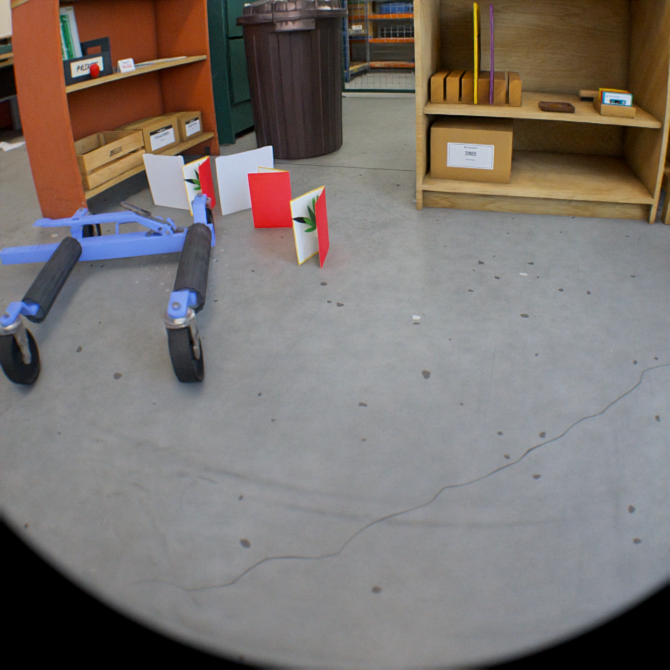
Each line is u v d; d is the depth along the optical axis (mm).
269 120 1999
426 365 790
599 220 1322
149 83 2047
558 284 1011
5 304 893
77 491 447
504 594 339
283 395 721
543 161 1626
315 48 1905
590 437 570
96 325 872
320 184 1732
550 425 613
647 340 767
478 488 517
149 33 1993
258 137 2109
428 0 1407
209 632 279
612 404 628
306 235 1174
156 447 575
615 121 1223
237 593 347
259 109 2014
